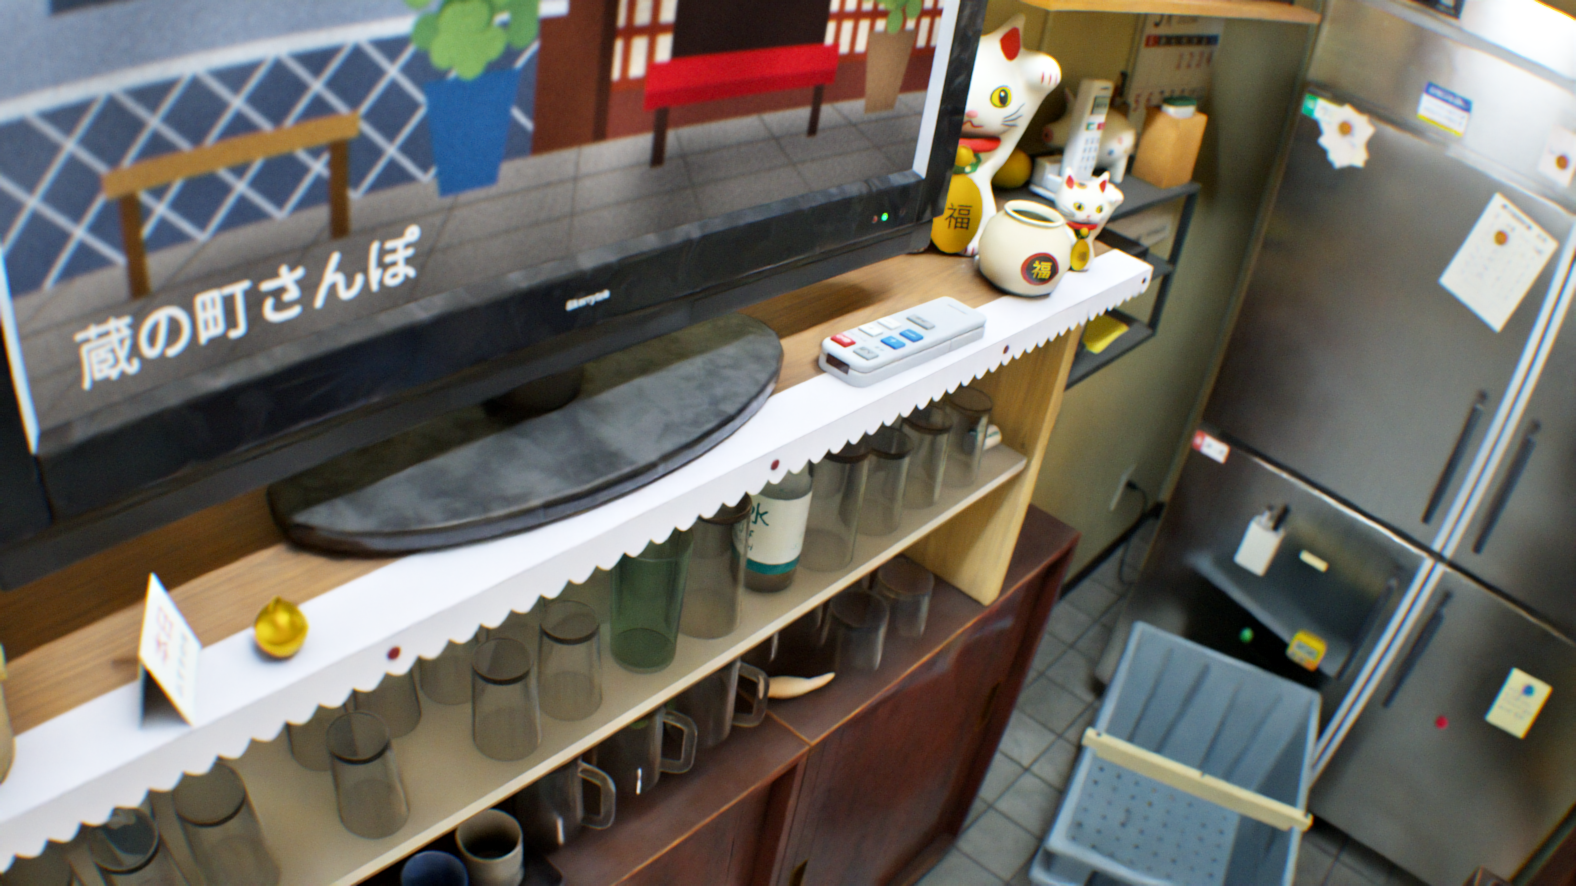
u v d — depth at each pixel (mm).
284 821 747
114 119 390
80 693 465
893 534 1192
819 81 750
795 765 1242
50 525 438
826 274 863
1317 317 1900
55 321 409
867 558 1150
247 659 515
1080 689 2669
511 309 623
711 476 722
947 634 1439
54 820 411
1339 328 1874
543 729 885
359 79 483
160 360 465
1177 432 3135
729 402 762
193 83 414
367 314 556
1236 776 2202
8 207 366
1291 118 2639
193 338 476
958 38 834
